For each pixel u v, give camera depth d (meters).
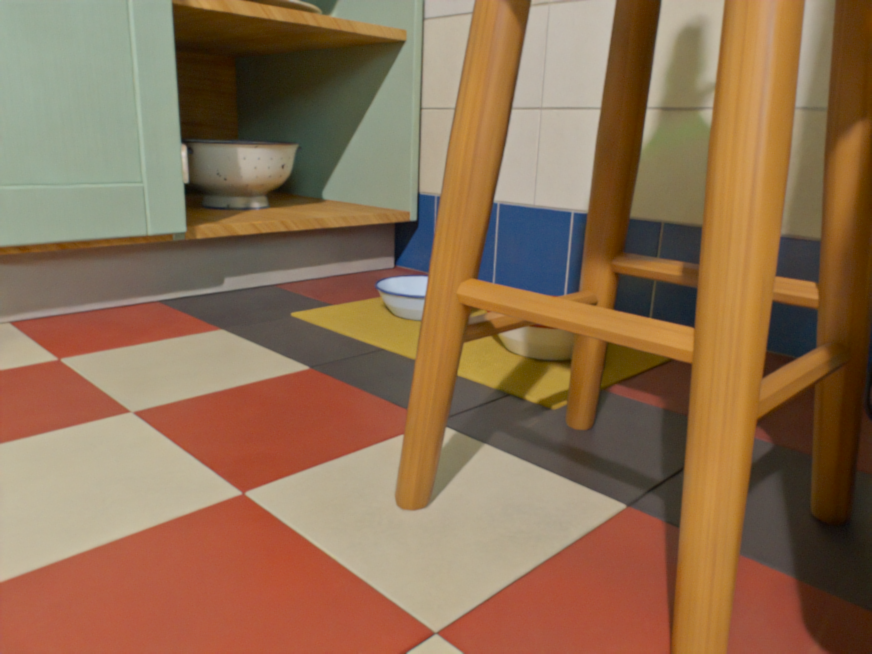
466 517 0.483
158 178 0.919
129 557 0.425
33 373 0.729
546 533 0.467
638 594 0.407
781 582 0.424
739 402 0.318
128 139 0.889
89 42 0.833
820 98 0.803
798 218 0.842
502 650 0.359
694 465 0.332
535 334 0.787
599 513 0.495
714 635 0.338
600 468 0.562
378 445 0.589
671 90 0.926
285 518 0.474
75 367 0.751
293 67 1.455
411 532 0.463
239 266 1.123
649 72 0.509
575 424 0.633
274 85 1.516
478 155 0.414
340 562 0.430
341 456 0.569
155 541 0.443
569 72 1.031
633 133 0.523
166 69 0.895
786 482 0.550
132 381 0.716
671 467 0.568
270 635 0.364
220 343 0.852
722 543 0.330
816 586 0.422
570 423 0.637
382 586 0.406
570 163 1.057
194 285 1.075
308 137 1.461
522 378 0.754
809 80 0.808
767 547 0.460
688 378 0.785
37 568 0.412
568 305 0.386
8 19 0.771
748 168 0.302
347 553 0.437
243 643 0.358
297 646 0.357
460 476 0.541
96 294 0.974
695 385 0.331
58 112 0.826
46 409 0.639
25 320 0.920
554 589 0.409
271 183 1.202
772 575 0.430
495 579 0.417
